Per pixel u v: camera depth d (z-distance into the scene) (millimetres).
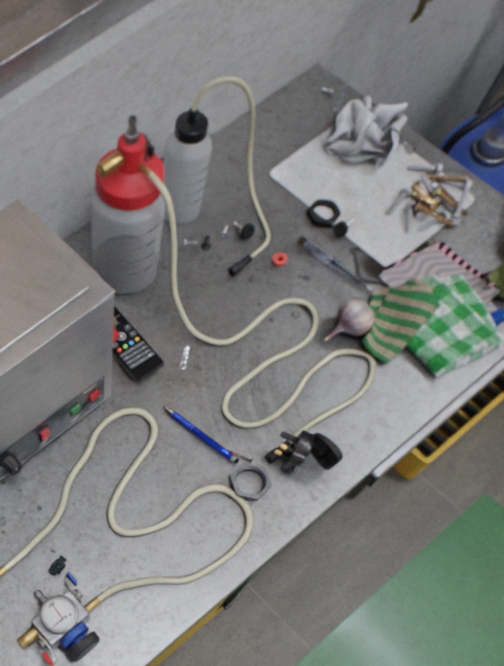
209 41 946
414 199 1048
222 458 927
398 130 1029
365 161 1076
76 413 916
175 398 960
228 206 1063
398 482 1863
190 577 866
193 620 858
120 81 891
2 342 719
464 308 957
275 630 1750
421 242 1022
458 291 971
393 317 964
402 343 948
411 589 1767
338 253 1026
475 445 1888
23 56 793
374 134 1046
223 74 1020
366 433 929
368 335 949
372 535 1819
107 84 880
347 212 1046
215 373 970
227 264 1029
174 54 919
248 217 1055
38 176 923
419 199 1028
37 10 805
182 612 862
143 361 959
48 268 747
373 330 956
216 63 990
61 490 923
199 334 976
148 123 990
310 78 1141
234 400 955
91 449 931
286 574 1795
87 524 906
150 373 957
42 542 900
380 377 956
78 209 1033
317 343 978
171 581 866
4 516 915
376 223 1037
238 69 1034
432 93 1570
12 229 766
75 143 922
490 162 1319
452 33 1411
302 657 1725
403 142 1088
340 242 1032
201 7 887
